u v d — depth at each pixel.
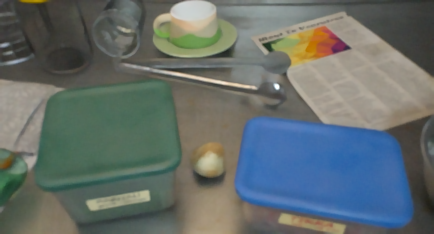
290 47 0.737
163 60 0.688
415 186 0.519
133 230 0.481
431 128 0.479
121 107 0.488
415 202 0.503
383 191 0.414
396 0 0.832
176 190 0.519
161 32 0.725
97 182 0.413
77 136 0.455
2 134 0.569
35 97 0.619
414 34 0.754
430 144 0.498
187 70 0.699
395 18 0.794
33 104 0.606
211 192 0.516
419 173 0.533
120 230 0.481
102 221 0.491
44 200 0.515
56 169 0.423
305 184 0.420
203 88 0.664
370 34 0.757
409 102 0.625
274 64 0.679
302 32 0.770
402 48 0.725
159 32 0.723
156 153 0.434
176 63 0.691
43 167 0.422
